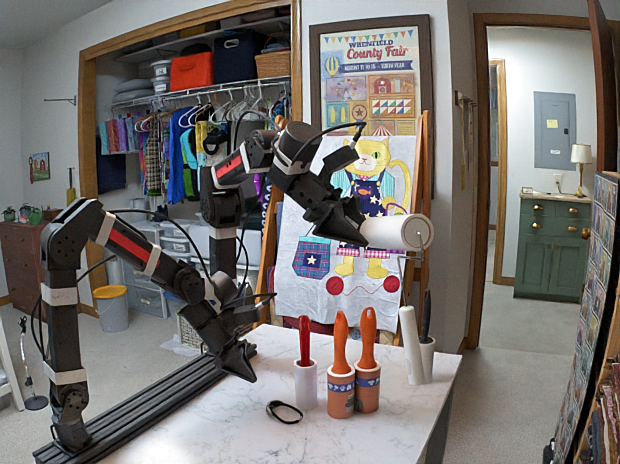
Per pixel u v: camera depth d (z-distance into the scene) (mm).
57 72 3140
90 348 2819
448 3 1841
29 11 2473
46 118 3299
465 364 2622
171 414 887
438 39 1867
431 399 944
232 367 879
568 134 3568
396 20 1897
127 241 728
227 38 2754
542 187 3782
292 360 1156
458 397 2257
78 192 3211
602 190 1327
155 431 819
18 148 3568
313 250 1848
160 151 2956
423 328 1007
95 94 3274
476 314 2761
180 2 2451
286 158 722
